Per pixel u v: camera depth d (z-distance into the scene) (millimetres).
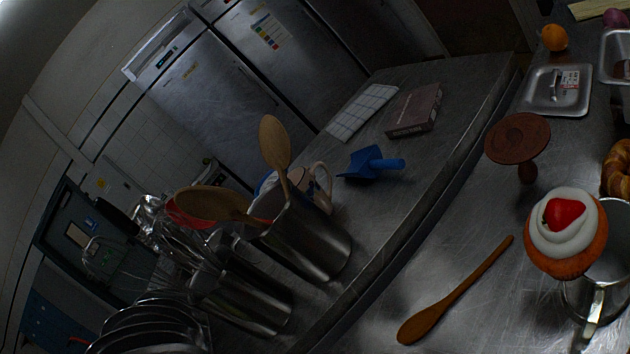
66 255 2465
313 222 445
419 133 580
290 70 2195
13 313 2007
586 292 158
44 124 2006
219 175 2150
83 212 2509
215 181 2147
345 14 2259
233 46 1995
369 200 554
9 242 1974
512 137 346
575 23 441
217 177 2147
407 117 606
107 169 2368
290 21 2097
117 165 2520
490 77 516
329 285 471
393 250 460
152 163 2680
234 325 444
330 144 868
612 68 263
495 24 1763
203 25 1845
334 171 735
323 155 849
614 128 269
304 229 432
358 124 791
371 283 457
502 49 1915
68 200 2403
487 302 305
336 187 675
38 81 1902
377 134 705
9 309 1972
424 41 2600
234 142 2148
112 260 2744
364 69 2464
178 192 277
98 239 2634
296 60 2194
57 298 2038
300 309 477
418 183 486
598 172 269
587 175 283
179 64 1849
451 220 441
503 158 332
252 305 436
